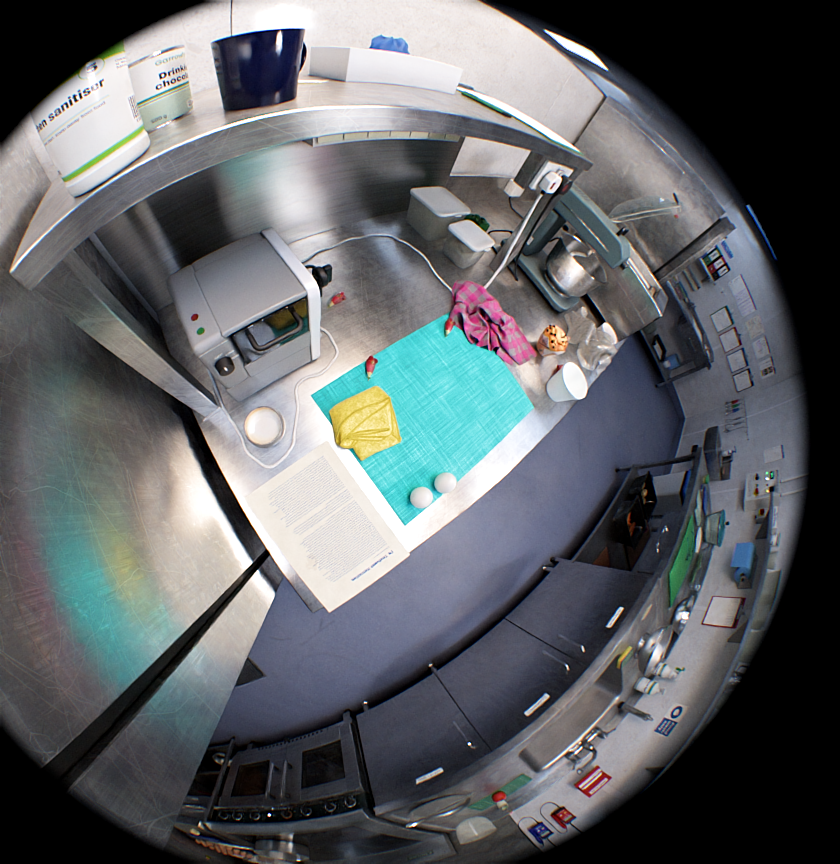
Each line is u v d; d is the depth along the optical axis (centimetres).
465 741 58.0
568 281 62.7
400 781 50.1
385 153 48.2
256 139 12.9
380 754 70.4
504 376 65.6
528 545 149.7
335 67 13.8
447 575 141.6
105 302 18.8
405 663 128.7
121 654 10.4
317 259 66.7
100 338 21.4
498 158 62.0
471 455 60.5
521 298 72.9
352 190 57.9
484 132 18.4
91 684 6.3
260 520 53.4
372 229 71.3
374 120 14.9
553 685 62.1
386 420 56.8
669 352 186.9
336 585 52.5
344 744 82.8
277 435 52.9
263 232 38.1
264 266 36.7
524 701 64.1
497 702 72.4
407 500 57.1
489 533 148.6
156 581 19.7
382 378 61.5
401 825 29.8
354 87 14.9
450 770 47.5
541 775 37.7
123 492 22.3
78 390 20.4
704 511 74.8
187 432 52.0
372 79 16.0
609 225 40.4
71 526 13.0
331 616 131.2
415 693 105.4
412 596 137.5
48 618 6.6
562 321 73.9
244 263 36.5
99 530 16.0
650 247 54.8
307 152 40.3
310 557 53.1
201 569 29.0
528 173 31.1
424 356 63.8
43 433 13.2
